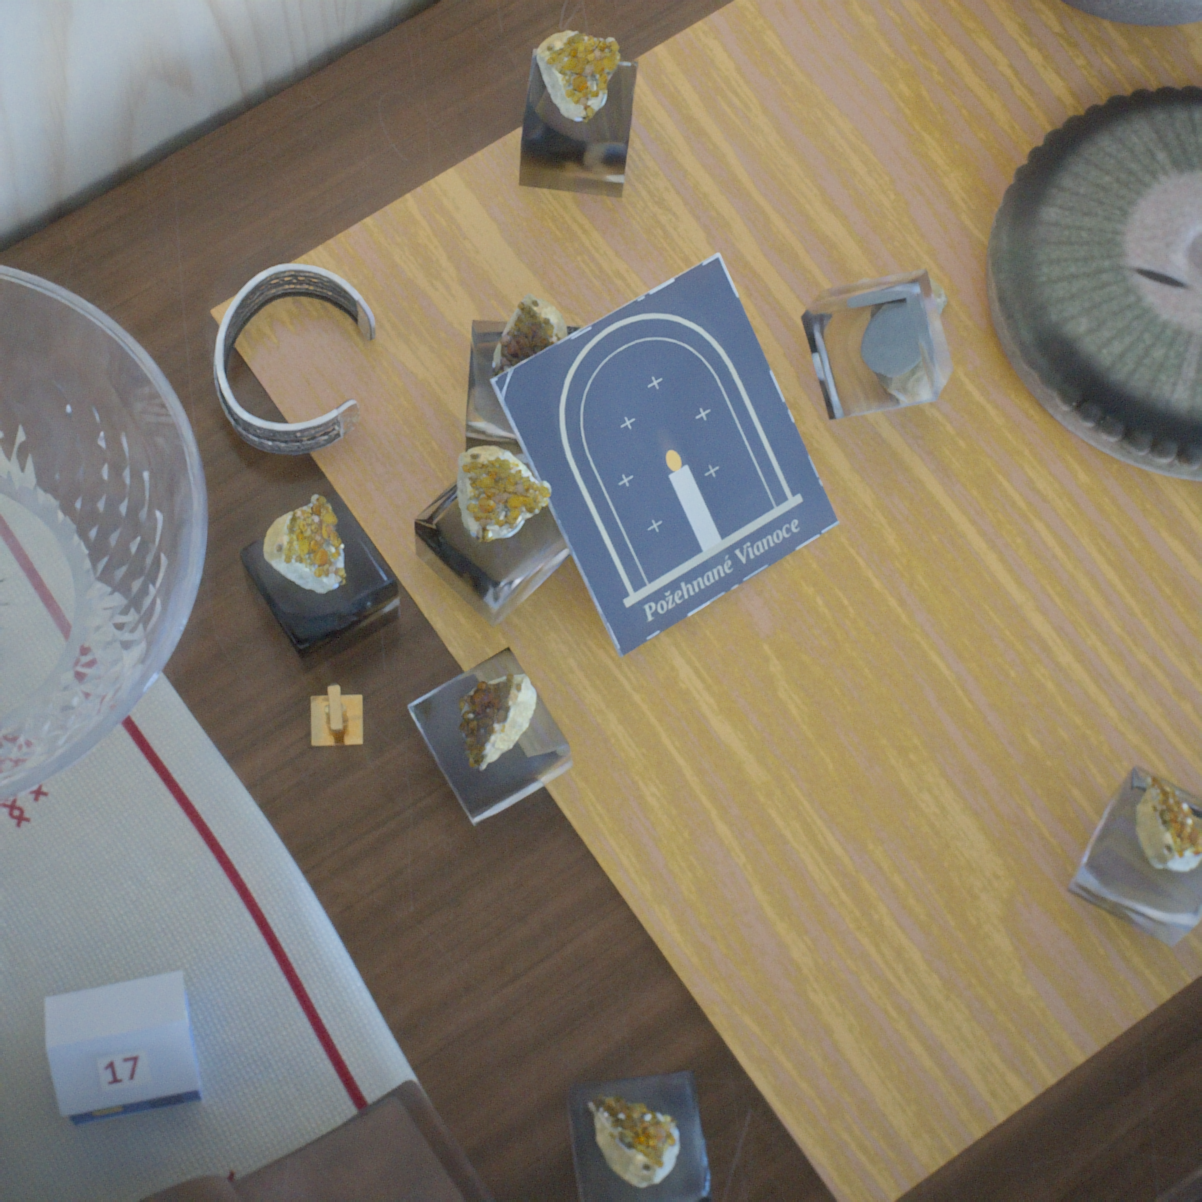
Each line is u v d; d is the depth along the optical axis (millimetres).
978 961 952
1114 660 997
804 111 1088
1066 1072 937
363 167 1076
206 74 1067
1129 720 988
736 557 999
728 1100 933
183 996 905
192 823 968
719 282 994
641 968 951
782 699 989
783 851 966
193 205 1068
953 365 1044
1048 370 1022
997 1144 929
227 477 1022
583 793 973
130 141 1073
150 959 948
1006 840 969
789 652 996
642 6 1109
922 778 978
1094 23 1107
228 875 960
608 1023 943
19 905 955
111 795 971
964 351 1046
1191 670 996
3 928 952
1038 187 1049
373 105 1088
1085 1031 943
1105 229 1036
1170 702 991
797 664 994
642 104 1088
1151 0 1035
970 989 948
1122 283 1026
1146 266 1028
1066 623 1003
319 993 944
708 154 1079
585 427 974
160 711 984
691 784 976
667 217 1067
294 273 1035
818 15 1106
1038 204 1045
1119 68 1099
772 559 1005
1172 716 989
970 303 1055
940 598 1006
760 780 977
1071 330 1022
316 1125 926
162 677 989
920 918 958
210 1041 937
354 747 981
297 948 950
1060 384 1022
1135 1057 942
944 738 984
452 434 1029
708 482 994
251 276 1056
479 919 957
